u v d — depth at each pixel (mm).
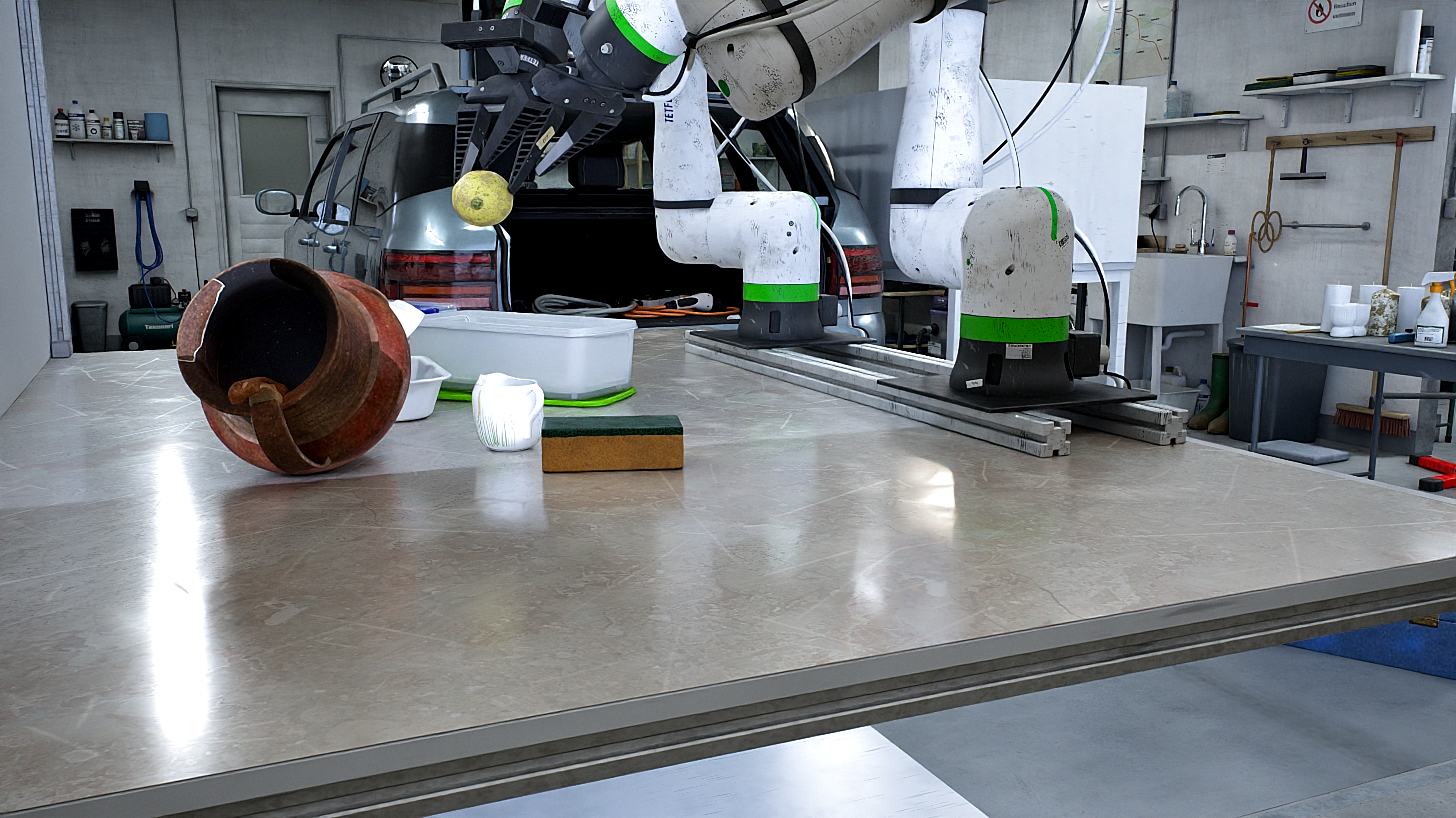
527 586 876
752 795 1829
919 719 2635
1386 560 950
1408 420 5361
